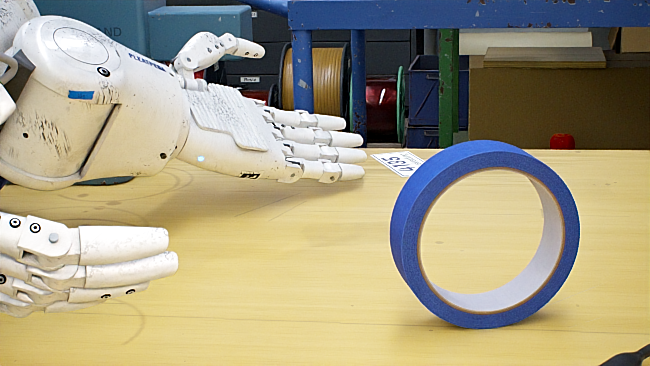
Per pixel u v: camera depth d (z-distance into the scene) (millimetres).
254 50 864
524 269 598
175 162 948
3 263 364
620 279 642
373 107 4344
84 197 846
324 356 547
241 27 1006
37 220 350
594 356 539
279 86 4350
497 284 639
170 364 543
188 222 775
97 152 717
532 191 829
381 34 4971
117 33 1005
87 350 562
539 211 778
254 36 5056
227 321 595
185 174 906
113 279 374
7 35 702
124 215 796
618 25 1544
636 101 3247
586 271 656
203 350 559
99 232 355
